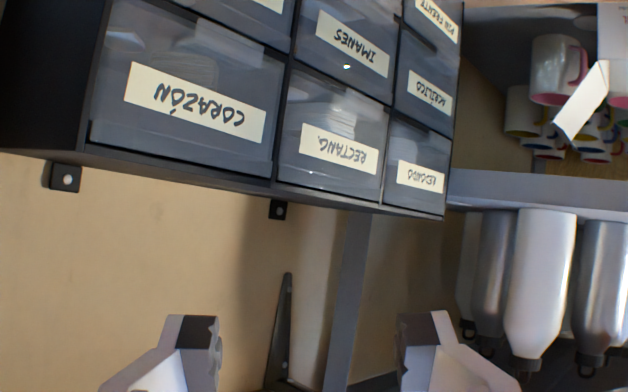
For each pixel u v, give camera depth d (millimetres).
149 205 470
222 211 541
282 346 613
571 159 1378
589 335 617
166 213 486
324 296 694
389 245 817
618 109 803
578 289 646
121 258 450
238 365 577
